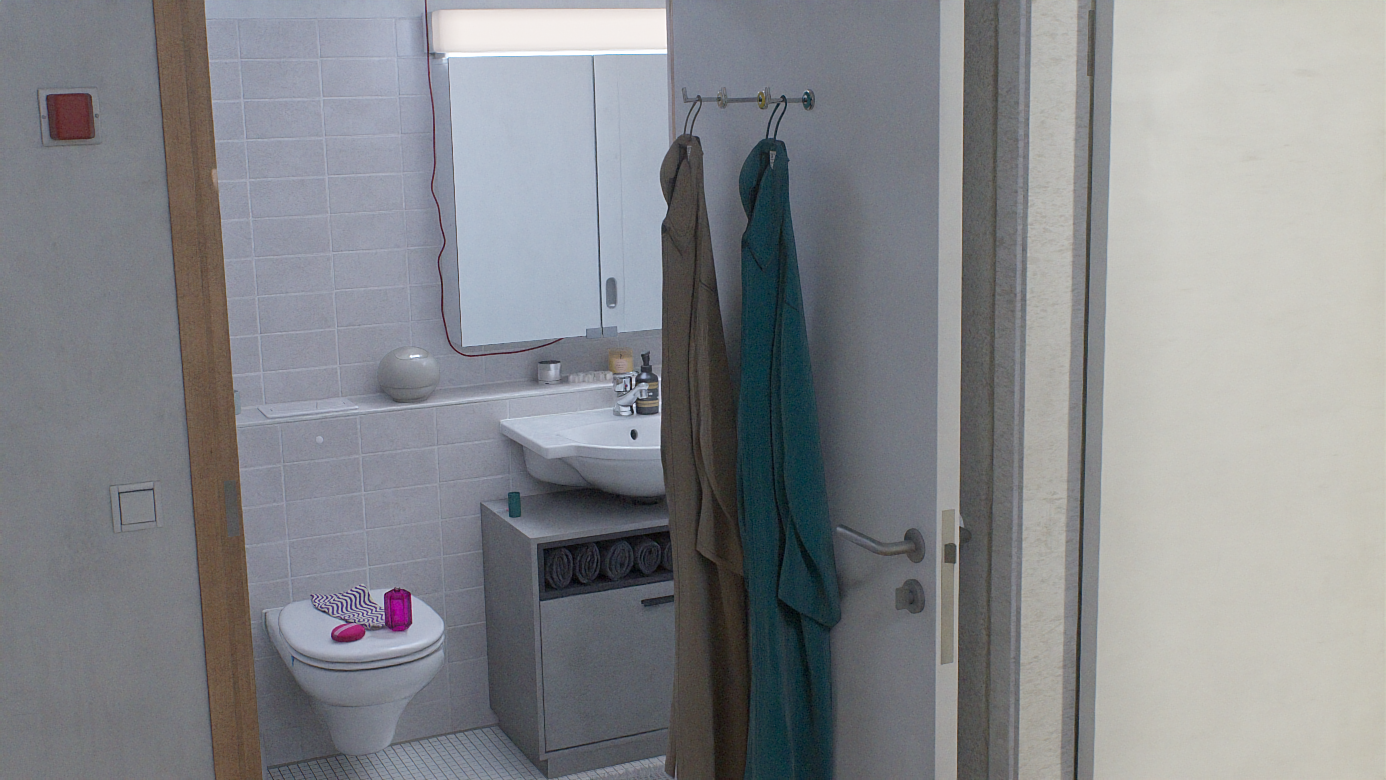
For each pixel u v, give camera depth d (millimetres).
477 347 4519
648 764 4168
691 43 2967
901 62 2344
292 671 3860
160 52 2660
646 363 4417
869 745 2623
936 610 2404
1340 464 2549
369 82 4279
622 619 4165
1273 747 2593
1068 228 2333
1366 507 2585
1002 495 2409
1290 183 2420
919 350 2375
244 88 4150
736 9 2793
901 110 2356
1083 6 2283
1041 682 2446
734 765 3045
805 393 2571
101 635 2780
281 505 4164
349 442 4212
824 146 2567
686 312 2896
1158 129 2313
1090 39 2295
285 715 4257
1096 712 2443
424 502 4322
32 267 2641
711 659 3025
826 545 2600
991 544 2466
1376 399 2556
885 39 2376
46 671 2752
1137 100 2291
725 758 3059
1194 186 2354
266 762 4256
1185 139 2334
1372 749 2678
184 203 2713
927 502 2395
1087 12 2288
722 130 2887
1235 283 2411
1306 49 2391
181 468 2791
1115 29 2258
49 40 2598
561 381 4541
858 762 2662
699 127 2971
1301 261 2453
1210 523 2468
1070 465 2403
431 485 4323
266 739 4246
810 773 2760
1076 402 2389
